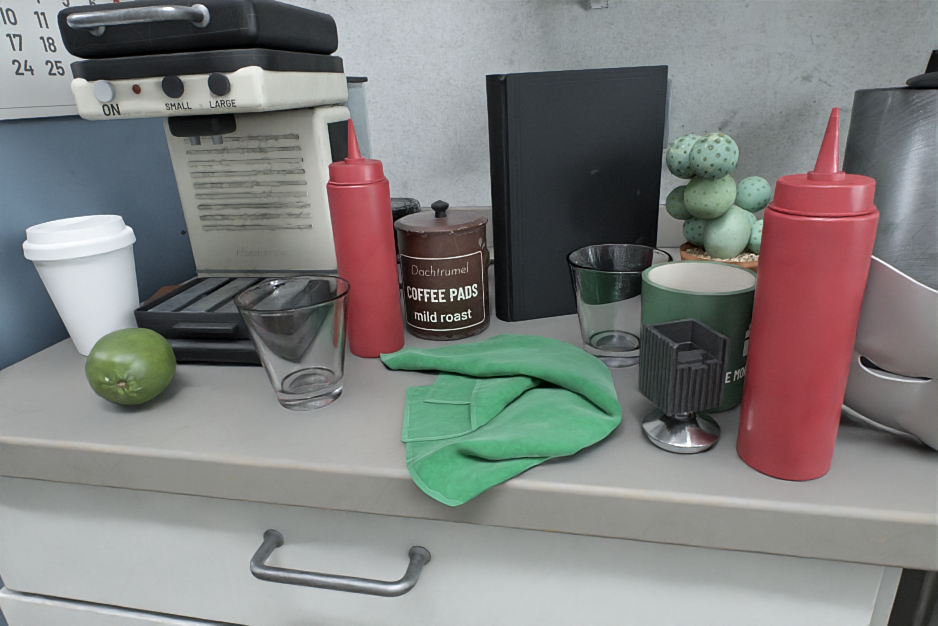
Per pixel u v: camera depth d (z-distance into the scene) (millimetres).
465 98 840
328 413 454
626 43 773
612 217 590
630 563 394
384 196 501
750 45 746
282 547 456
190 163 604
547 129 546
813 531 334
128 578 509
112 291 564
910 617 449
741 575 379
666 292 401
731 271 441
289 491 404
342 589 404
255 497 413
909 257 450
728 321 393
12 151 603
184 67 464
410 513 390
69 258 530
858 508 327
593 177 572
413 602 449
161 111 482
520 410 416
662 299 405
